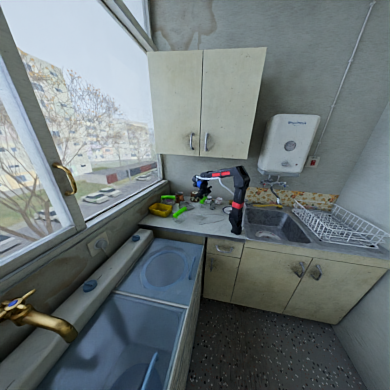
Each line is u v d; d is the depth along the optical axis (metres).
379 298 0.729
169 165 1.182
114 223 0.645
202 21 0.786
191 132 0.788
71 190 0.458
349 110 0.839
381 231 0.755
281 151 0.823
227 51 0.621
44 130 0.373
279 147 0.816
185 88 0.705
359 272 0.725
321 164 0.986
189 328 0.548
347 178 0.995
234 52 0.618
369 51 0.728
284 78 0.828
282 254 0.760
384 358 0.681
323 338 0.923
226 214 0.985
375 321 0.735
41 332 0.357
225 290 0.975
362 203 0.873
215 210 1.035
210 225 0.843
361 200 0.882
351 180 0.967
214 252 0.840
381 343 0.699
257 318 1.012
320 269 0.730
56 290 0.435
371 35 0.704
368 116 0.836
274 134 0.795
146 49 0.806
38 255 0.392
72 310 0.405
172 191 1.285
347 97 0.816
